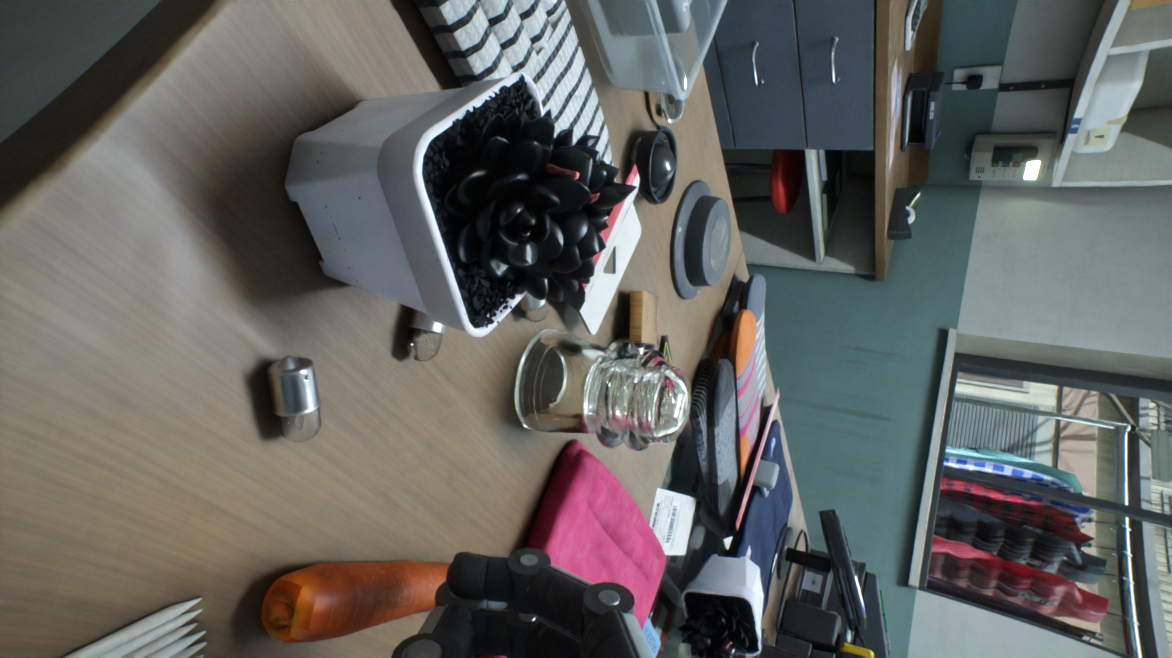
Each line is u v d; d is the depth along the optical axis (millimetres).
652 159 489
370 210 235
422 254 231
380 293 261
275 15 241
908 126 2115
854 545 1912
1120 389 2047
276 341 258
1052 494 1941
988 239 2300
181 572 239
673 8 415
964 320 2171
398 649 242
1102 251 2160
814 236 2309
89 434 208
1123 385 2034
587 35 421
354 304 288
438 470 352
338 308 281
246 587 262
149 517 227
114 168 204
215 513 247
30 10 281
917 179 2476
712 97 1951
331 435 287
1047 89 2081
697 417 667
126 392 215
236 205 238
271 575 271
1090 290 2103
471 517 383
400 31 291
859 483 1998
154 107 211
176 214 221
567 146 236
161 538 231
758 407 784
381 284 257
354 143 232
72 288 199
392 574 301
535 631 256
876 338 2230
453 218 236
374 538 318
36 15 276
